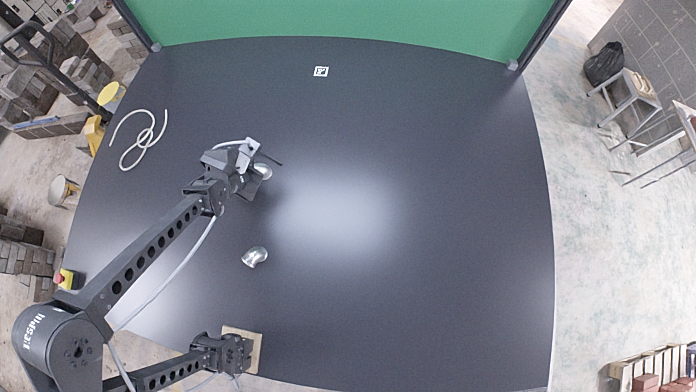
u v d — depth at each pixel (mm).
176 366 338
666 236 1397
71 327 154
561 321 1274
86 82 1487
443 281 696
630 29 1478
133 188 801
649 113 1392
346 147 830
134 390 227
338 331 659
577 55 2059
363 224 752
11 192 1638
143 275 702
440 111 875
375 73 932
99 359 178
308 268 714
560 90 1863
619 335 1192
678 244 1364
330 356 637
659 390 878
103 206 780
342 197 778
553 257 703
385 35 970
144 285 692
